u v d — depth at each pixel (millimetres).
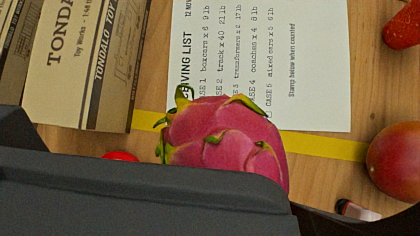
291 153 360
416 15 275
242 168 109
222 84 369
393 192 287
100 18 255
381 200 349
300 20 370
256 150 113
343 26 366
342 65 362
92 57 252
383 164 285
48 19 258
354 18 368
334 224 77
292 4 372
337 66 363
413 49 360
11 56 294
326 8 369
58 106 251
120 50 303
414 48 360
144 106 374
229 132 117
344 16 367
